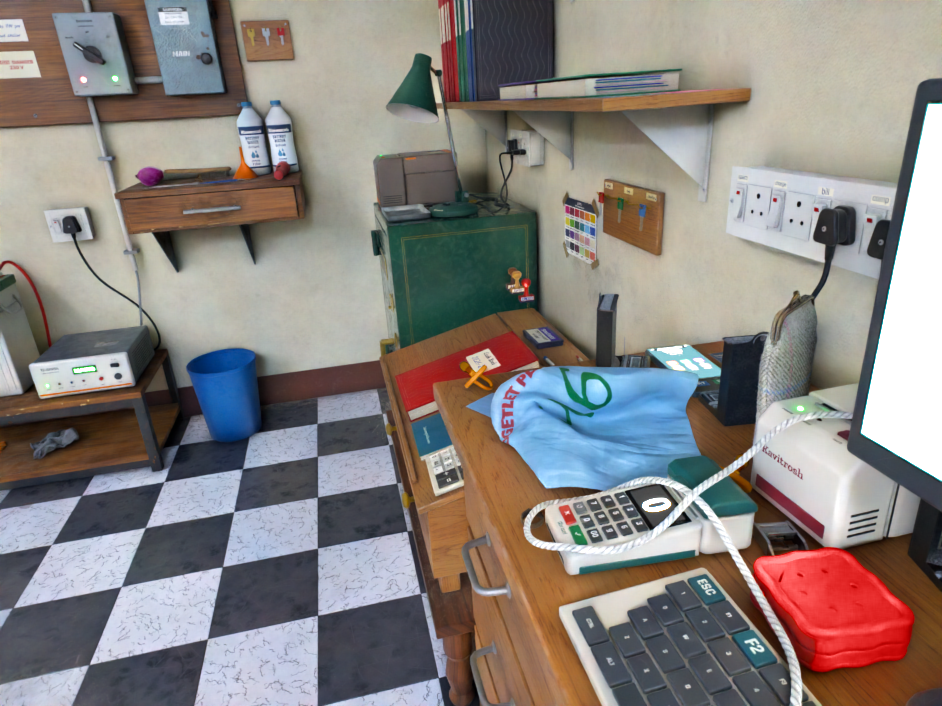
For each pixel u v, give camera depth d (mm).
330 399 2617
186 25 2000
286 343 2532
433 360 1684
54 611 1583
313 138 2286
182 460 2228
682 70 1078
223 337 2468
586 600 507
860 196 697
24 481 2086
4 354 2039
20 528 1915
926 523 526
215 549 1765
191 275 2360
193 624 1512
